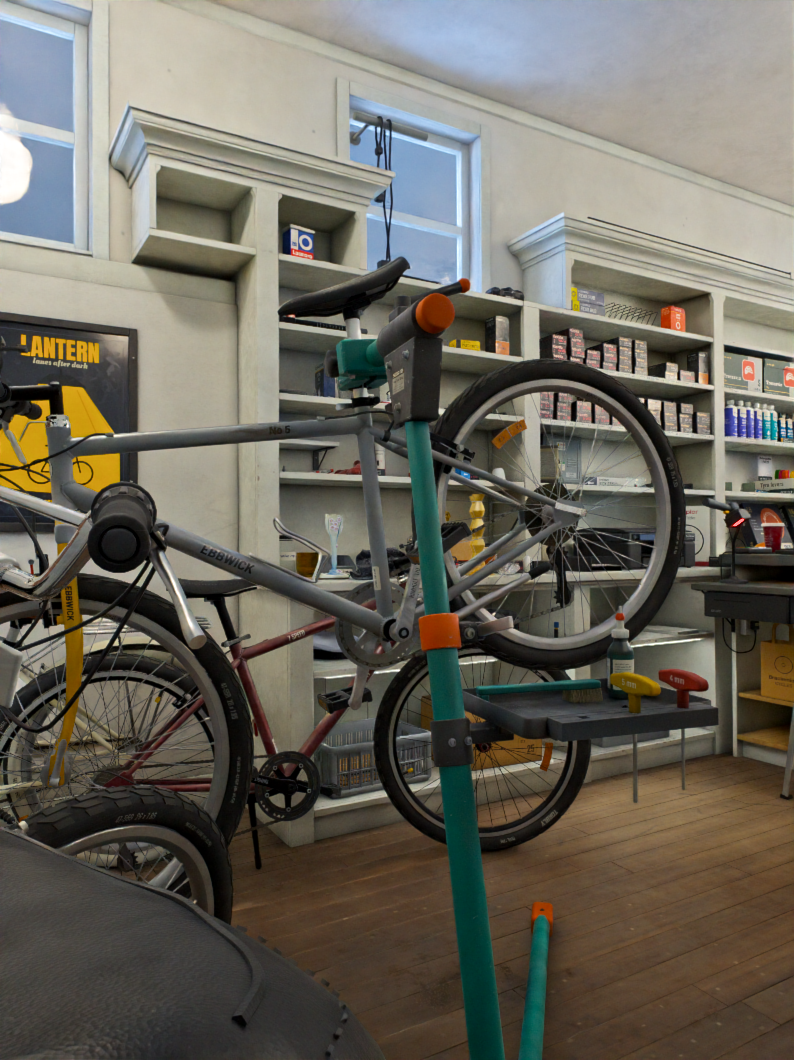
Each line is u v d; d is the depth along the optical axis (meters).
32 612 1.272
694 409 3.930
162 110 2.382
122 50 2.676
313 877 2.139
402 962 1.705
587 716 1.005
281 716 2.412
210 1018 0.130
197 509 2.700
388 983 1.624
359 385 1.451
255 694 2.090
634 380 3.563
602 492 3.554
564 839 2.401
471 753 1.051
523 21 2.928
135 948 0.160
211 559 1.367
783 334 4.530
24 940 0.165
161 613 1.332
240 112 2.888
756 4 2.842
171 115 2.396
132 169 2.593
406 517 3.216
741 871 2.163
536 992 1.427
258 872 2.173
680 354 4.006
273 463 2.634
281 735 2.412
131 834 0.960
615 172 3.870
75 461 2.493
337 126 3.080
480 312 3.290
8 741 1.849
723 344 3.850
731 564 3.299
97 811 0.893
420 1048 1.415
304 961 1.711
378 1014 1.518
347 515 3.078
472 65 3.197
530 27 2.963
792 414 4.557
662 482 1.704
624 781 2.976
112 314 2.565
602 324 3.483
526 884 2.088
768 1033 1.453
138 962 0.152
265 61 2.940
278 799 2.434
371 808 2.504
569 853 2.293
